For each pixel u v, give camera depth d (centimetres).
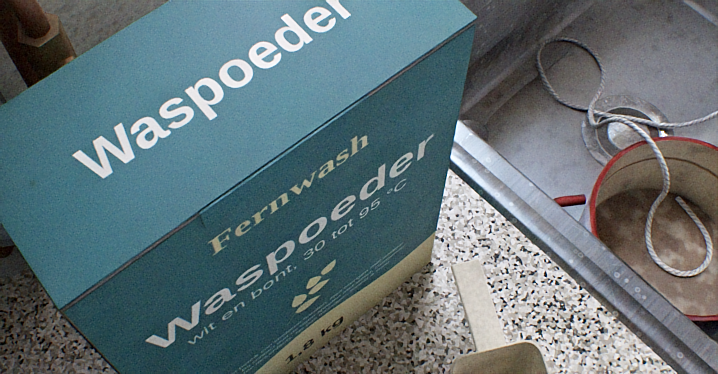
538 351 48.3
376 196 39.9
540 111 80.8
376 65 32.1
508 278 54.9
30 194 29.6
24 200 29.5
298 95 31.5
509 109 80.9
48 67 39.0
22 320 53.4
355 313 52.2
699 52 84.2
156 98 31.4
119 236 28.9
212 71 32.0
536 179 77.5
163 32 32.8
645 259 73.2
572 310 53.9
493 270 55.2
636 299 54.0
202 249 31.6
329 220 38.1
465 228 56.5
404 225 46.0
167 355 36.8
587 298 54.3
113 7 57.2
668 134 79.6
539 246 55.8
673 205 75.6
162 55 32.3
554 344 52.9
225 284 35.4
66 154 30.3
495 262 55.4
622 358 52.4
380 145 35.8
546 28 83.8
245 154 30.4
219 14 33.2
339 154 33.7
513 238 56.2
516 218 56.5
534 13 79.1
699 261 73.1
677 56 84.0
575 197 68.3
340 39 32.7
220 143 30.6
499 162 58.5
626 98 81.4
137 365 35.3
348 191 37.1
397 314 53.8
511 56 81.8
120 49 32.5
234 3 33.5
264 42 32.6
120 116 31.1
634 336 53.1
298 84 31.7
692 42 84.8
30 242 28.7
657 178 74.5
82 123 30.9
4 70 53.6
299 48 32.5
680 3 87.1
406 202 43.5
